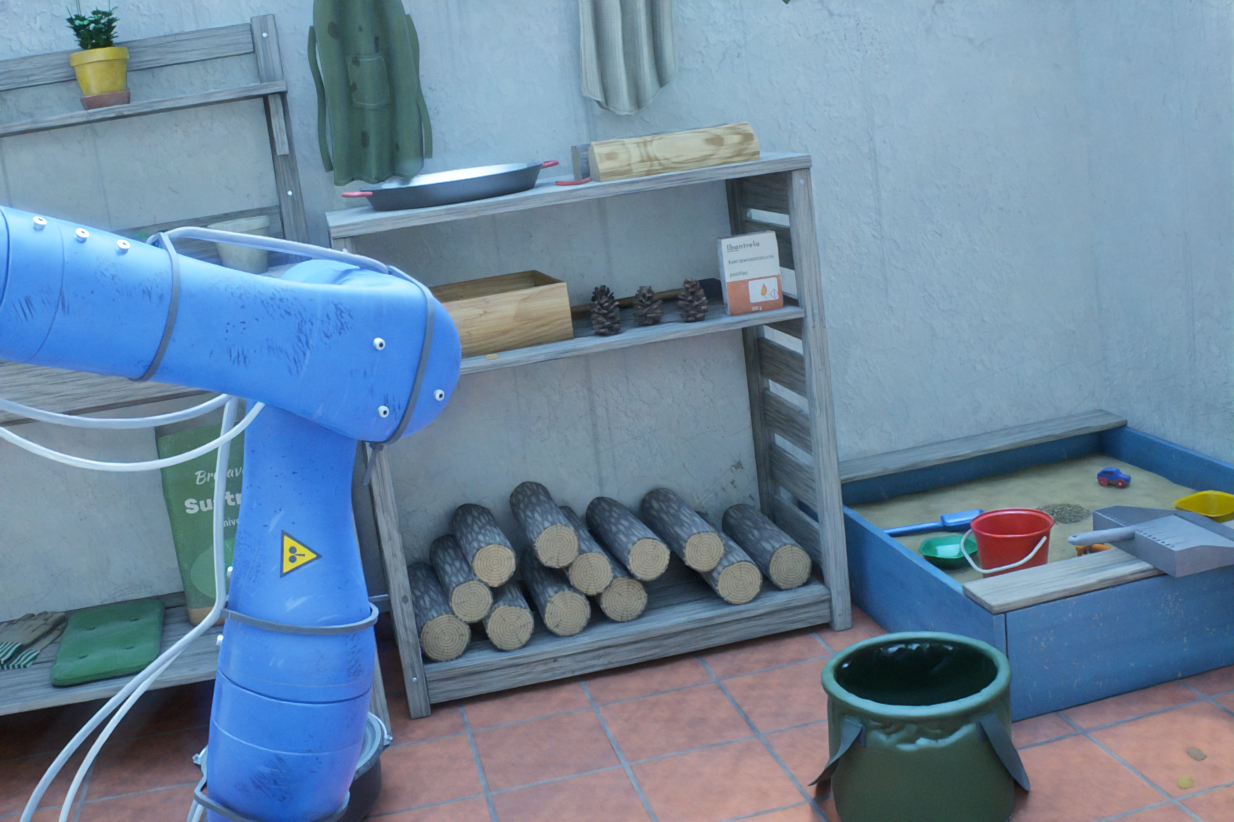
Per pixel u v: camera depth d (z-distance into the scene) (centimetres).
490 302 248.4
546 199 238.1
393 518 243.0
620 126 281.5
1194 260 267.1
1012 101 295.2
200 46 261.0
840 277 294.4
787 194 249.5
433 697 250.3
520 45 275.7
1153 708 210.7
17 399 222.2
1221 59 248.2
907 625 246.5
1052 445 305.7
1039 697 214.3
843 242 293.3
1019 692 213.5
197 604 254.4
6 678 242.2
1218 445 268.2
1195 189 263.1
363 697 75.7
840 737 188.6
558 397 287.8
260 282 65.5
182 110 266.5
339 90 262.8
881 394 300.0
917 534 274.9
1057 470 300.7
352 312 68.2
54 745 256.7
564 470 290.4
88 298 59.6
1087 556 223.2
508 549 252.0
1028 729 211.2
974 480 302.2
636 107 275.5
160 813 224.5
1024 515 241.6
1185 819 178.9
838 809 193.4
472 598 251.9
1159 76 268.5
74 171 264.8
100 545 276.4
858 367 298.1
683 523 265.0
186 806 226.0
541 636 258.2
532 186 252.2
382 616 288.2
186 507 251.2
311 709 73.0
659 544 256.9
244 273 65.4
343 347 67.9
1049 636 212.9
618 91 272.0
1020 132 296.6
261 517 75.1
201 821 220.1
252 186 271.0
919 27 289.1
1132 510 232.5
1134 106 278.9
